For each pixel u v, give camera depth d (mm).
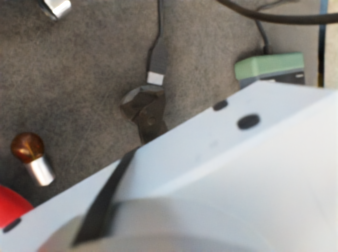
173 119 255
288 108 56
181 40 260
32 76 195
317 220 57
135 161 82
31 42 195
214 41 281
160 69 236
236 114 71
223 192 54
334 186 55
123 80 230
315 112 51
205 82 275
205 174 53
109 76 224
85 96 214
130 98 218
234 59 295
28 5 194
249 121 57
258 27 300
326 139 52
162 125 241
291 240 58
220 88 285
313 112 51
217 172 53
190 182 53
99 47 220
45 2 179
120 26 229
